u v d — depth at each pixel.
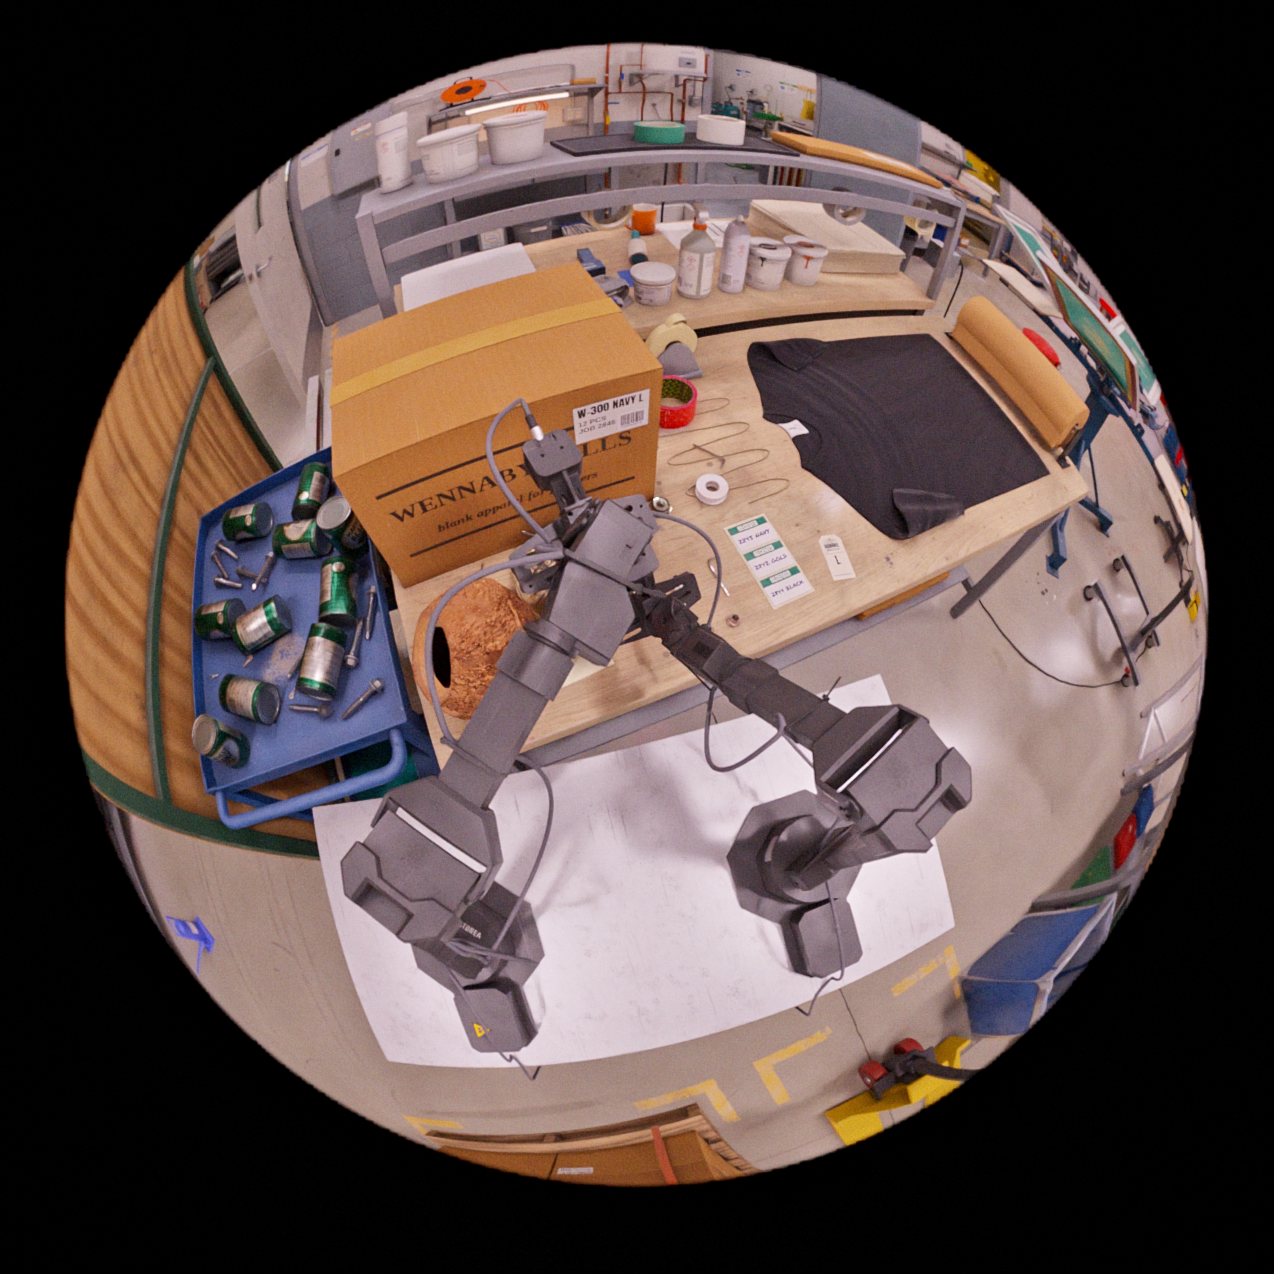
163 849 1.300
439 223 2.386
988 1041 1.024
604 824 0.753
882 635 1.794
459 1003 0.576
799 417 1.055
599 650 0.406
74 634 0.351
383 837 0.356
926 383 1.147
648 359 0.688
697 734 0.813
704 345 1.159
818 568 0.905
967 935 1.315
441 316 0.746
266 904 1.311
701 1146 0.806
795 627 0.857
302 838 1.037
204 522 0.930
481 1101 1.060
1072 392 0.926
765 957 0.664
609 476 0.849
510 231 2.658
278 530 0.856
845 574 0.900
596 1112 1.074
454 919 0.327
